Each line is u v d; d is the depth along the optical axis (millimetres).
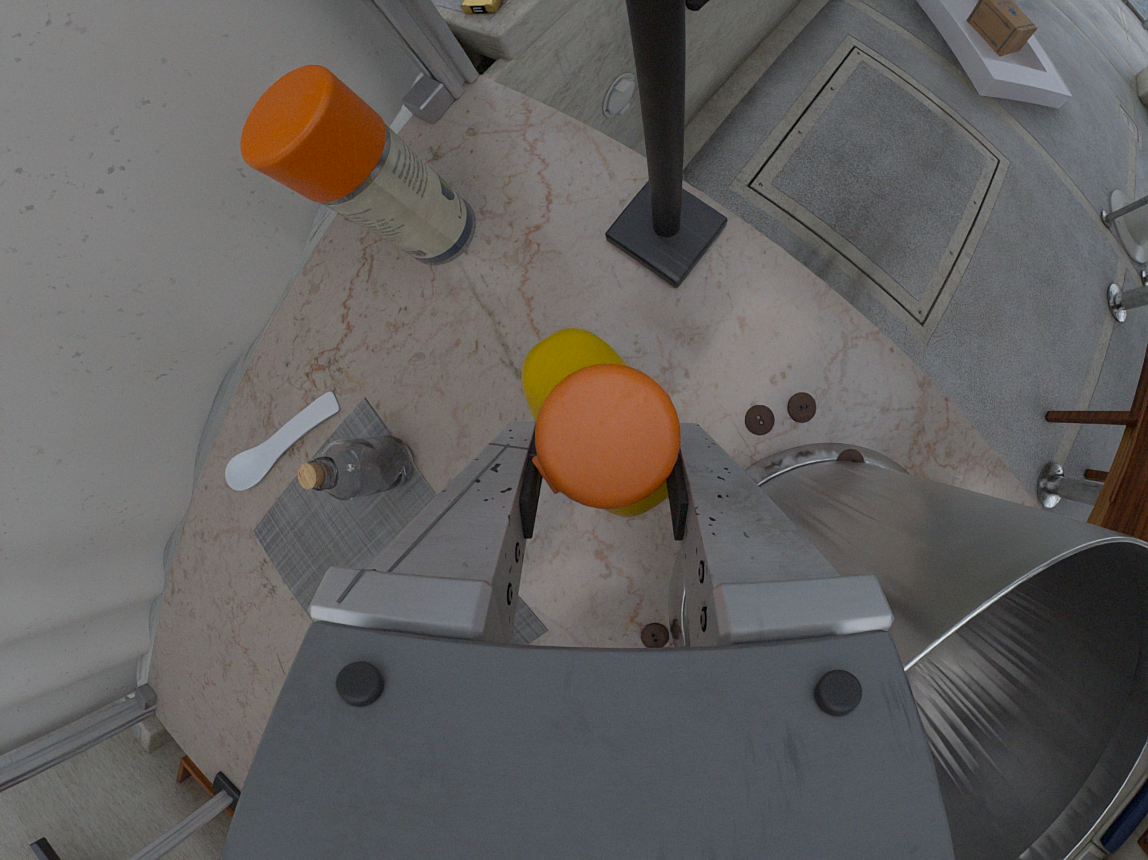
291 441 367
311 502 375
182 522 552
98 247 187
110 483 302
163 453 361
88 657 341
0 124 68
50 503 234
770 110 1052
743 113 1067
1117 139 708
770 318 304
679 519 109
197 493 409
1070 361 895
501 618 88
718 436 314
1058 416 863
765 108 1054
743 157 1076
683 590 304
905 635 83
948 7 831
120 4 89
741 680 52
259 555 393
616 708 50
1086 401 885
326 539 374
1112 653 92
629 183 318
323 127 167
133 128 165
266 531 388
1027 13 739
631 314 322
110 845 362
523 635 344
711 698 50
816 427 301
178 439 375
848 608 67
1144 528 402
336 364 367
